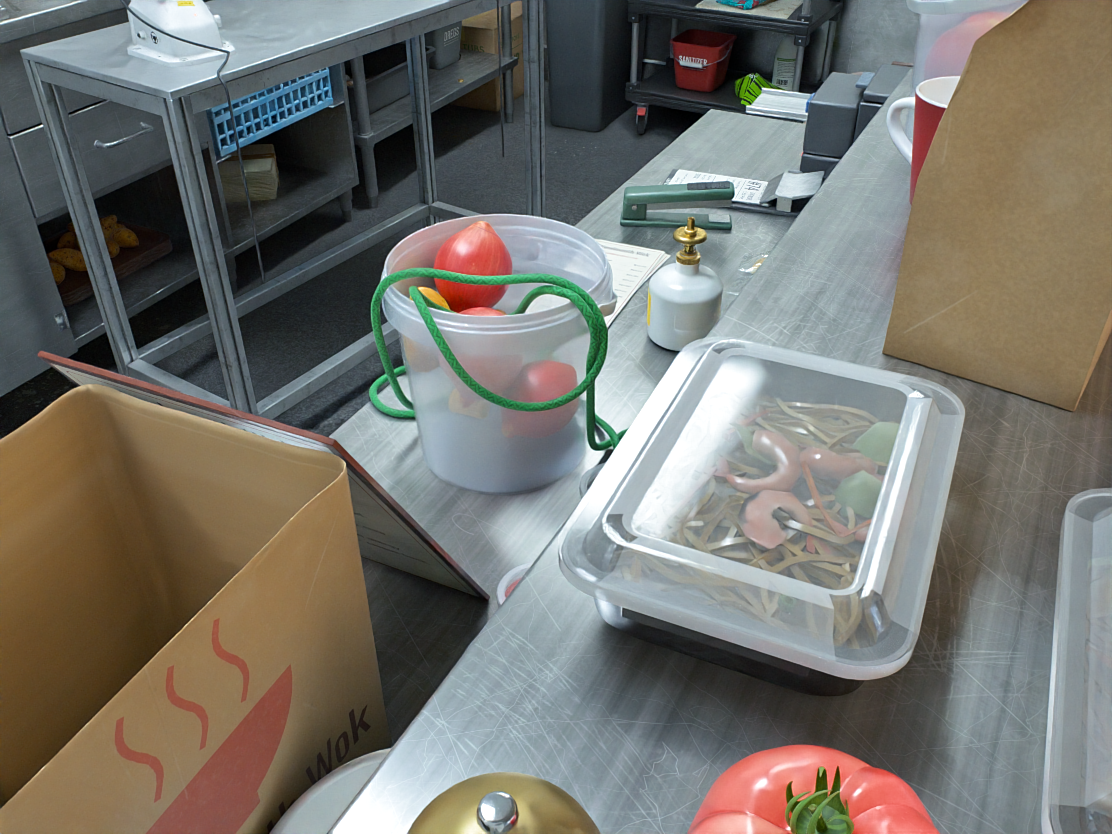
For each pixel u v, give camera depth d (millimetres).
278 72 1980
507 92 4085
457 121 4183
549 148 3931
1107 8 520
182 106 1829
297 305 2923
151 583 691
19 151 2194
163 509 637
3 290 2249
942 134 593
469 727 439
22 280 2285
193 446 586
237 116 2819
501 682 459
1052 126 565
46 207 2290
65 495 604
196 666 455
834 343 698
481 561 831
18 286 2280
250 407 2215
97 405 605
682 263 1059
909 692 454
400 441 965
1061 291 600
